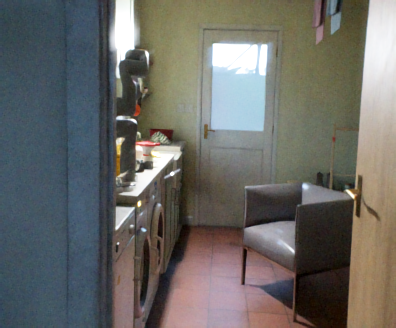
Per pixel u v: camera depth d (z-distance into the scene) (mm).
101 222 904
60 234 911
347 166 5130
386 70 1564
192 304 3271
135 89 2441
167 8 5038
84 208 886
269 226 3453
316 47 4999
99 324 924
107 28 886
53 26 864
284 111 5097
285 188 3710
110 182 922
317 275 3939
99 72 857
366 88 1764
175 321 3017
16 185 904
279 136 5132
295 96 5071
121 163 2497
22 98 884
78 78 857
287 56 5026
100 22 859
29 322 936
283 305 3326
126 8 3112
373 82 1688
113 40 891
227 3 4996
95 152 872
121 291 1894
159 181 3314
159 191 3360
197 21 5036
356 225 1829
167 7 5036
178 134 5193
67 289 908
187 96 5137
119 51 2934
